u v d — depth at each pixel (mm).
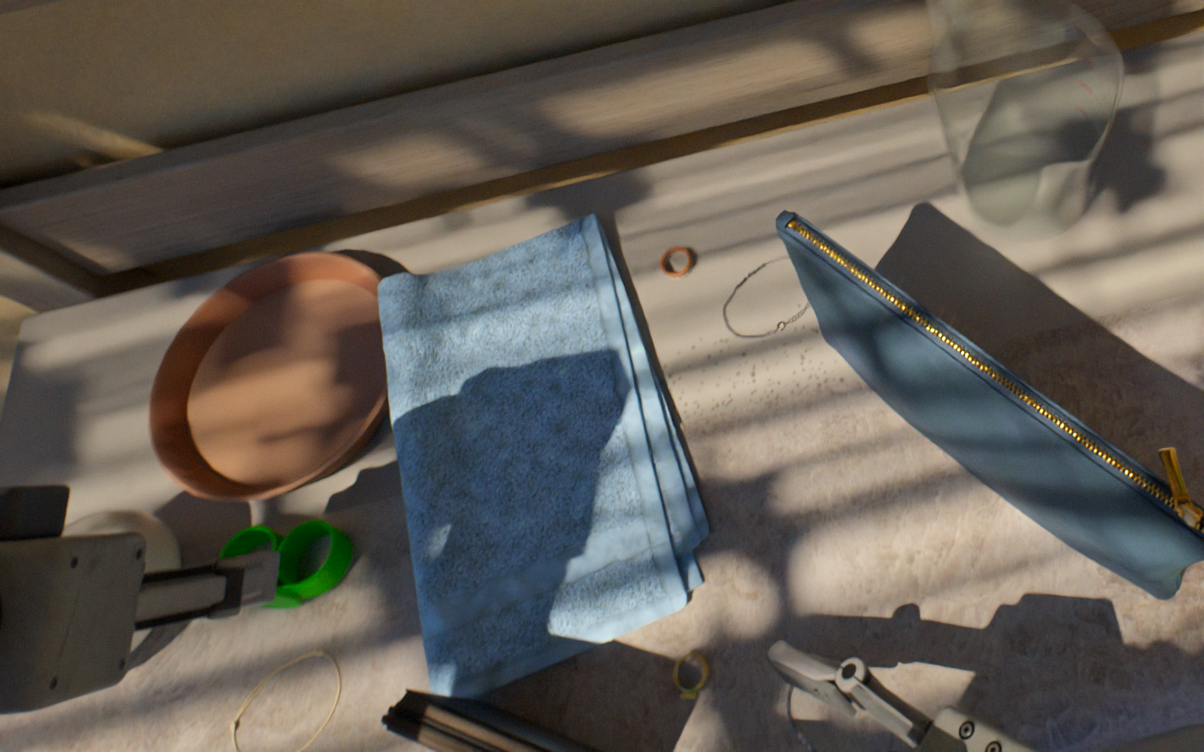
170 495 738
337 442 741
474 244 817
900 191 811
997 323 753
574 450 712
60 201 742
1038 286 764
